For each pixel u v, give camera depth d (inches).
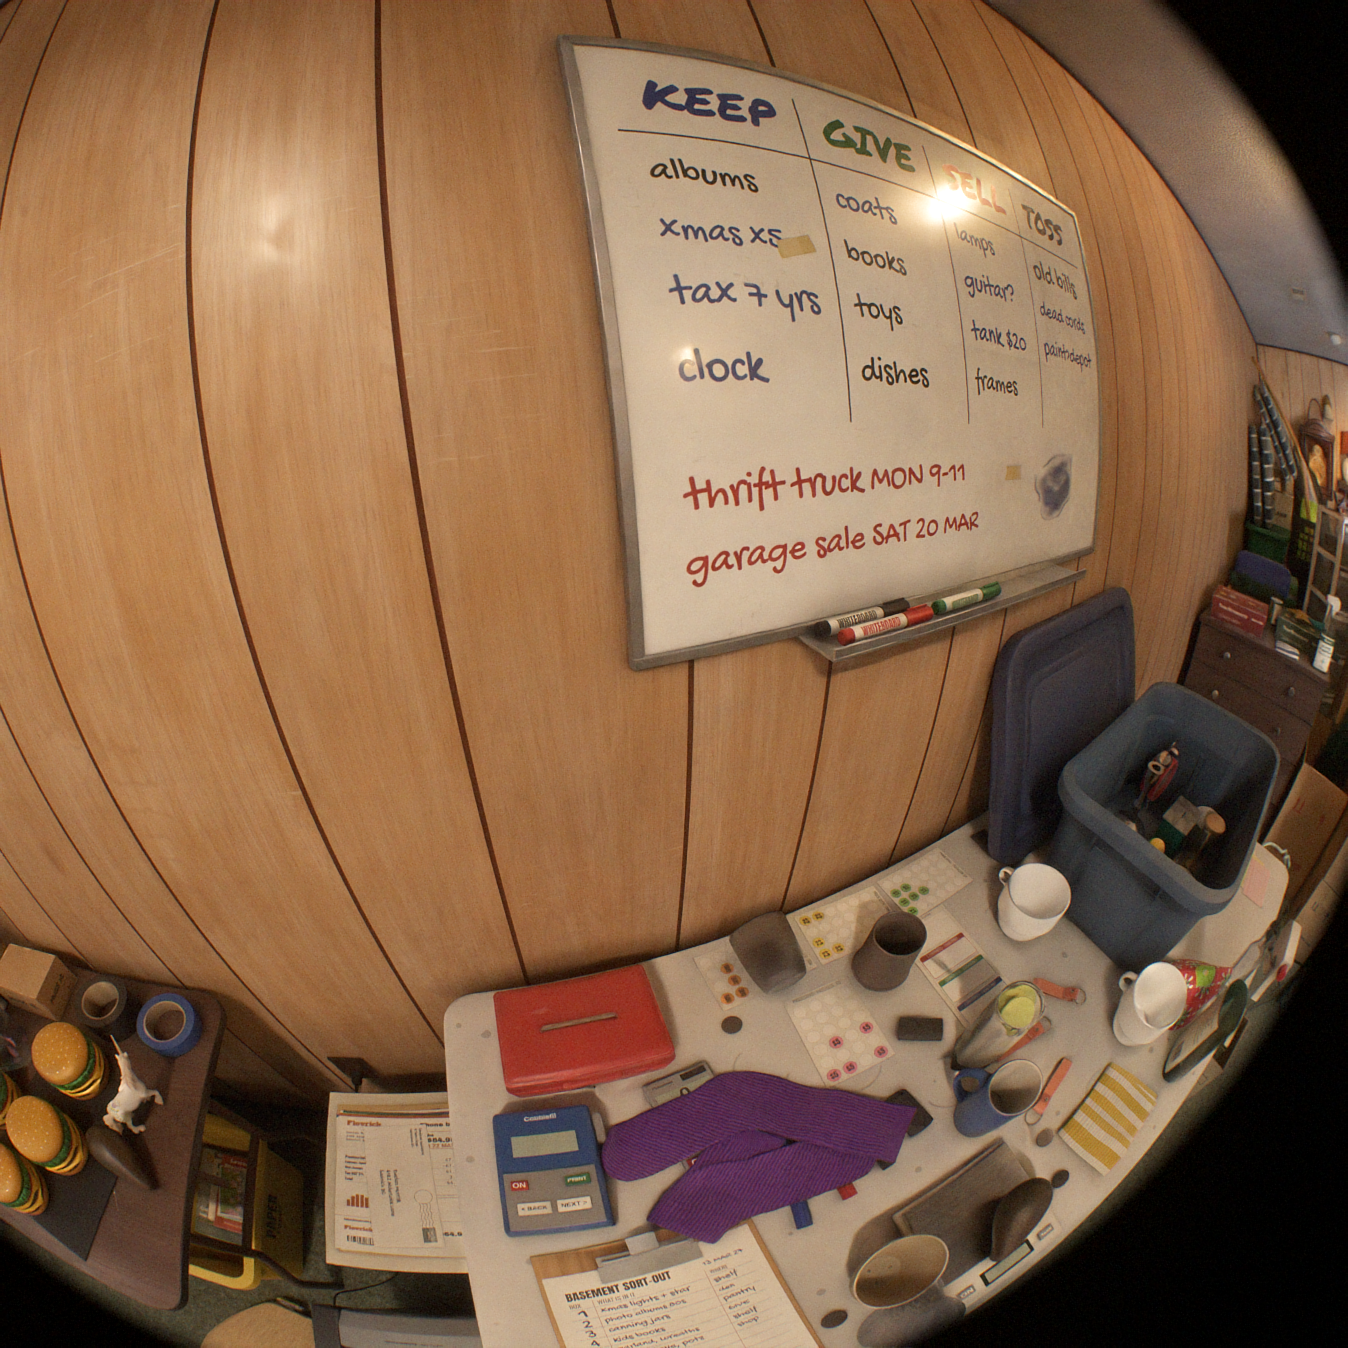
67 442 13.49
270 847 19.35
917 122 13.74
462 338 15.22
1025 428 19.29
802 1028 17.61
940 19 11.48
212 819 18.56
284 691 17.50
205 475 14.98
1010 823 21.68
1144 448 22.97
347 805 19.24
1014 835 22.21
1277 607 20.31
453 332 15.12
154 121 10.36
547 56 12.30
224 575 16.01
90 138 9.72
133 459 14.28
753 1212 8.38
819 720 21.91
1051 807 22.82
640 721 20.13
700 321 15.76
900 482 18.71
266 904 20.31
